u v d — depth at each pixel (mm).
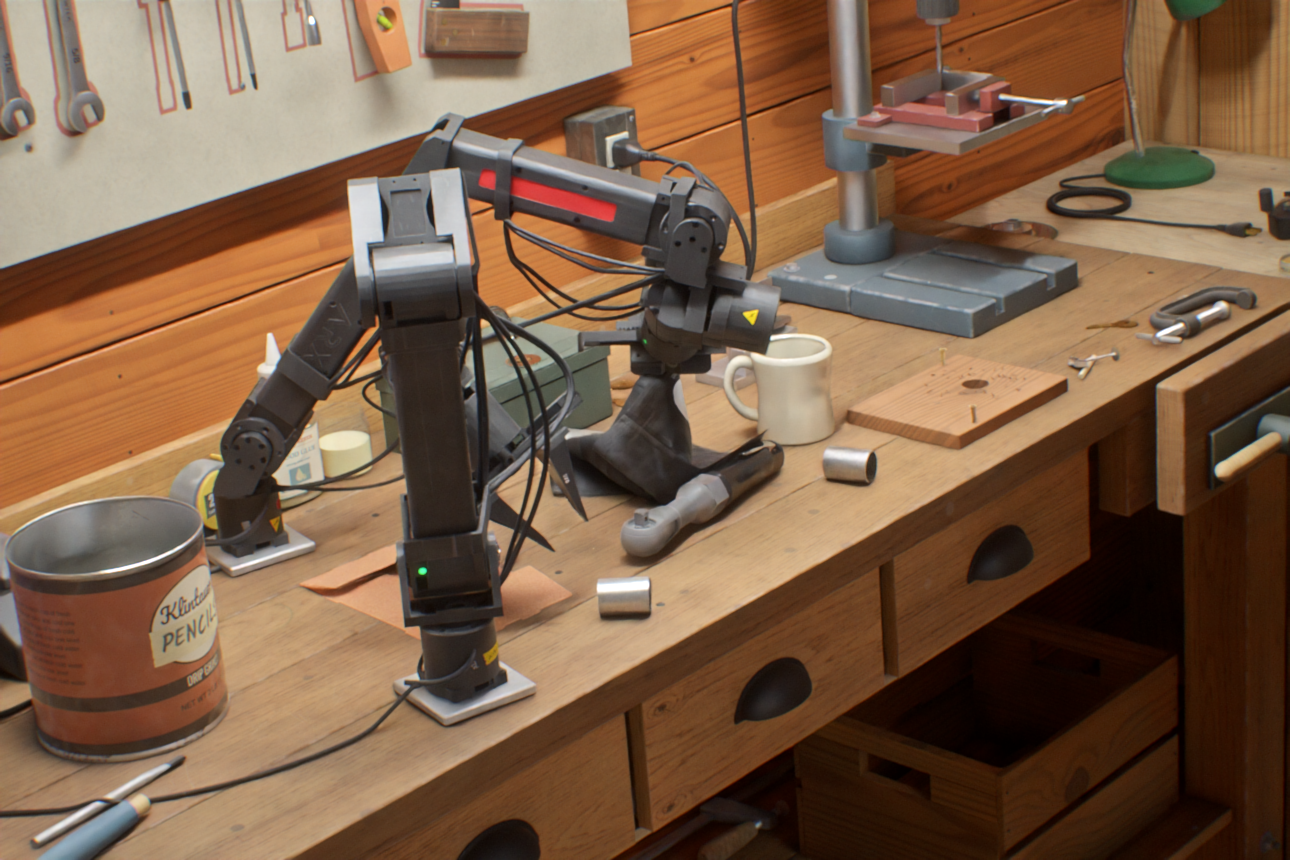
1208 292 2839
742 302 2240
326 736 2031
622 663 2109
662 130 2940
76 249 2368
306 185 2560
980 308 2788
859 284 2893
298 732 2038
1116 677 3071
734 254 3044
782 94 3089
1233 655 2995
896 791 2894
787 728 2329
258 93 2450
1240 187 3392
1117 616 3918
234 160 2444
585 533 2371
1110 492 2666
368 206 1903
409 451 1961
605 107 2841
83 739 2012
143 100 2352
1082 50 3558
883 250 2963
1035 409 2578
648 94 2911
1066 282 2907
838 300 2903
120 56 2324
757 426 2563
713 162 3017
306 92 2494
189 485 2404
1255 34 3484
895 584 2416
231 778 1974
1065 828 2897
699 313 2239
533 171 2212
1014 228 3257
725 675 2246
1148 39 3603
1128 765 2990
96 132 2320
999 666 3195
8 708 2109
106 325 2409
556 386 2582
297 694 2103
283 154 2487
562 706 2048
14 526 2347
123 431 2447
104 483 2415
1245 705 3006
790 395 2517
